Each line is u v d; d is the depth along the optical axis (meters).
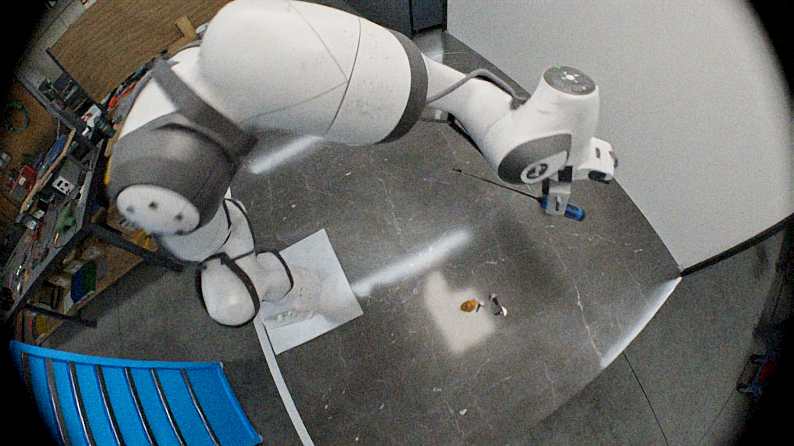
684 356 1.017
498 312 0.672
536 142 0.291
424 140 0.955
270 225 0.867
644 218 0.732
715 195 0.443
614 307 0.631
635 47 0.500
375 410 0.597
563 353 0.603
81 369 0.481
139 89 0.155
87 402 0.421
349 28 0.161
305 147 1.002
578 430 0.997
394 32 0.197
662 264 0.654
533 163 0.298
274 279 0.522
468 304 0.628
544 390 0.568
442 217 0.818
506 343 0.640
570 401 1.082
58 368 0.382
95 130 1.284
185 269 1.650
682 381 0.950
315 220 0.858
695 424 0.778
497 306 0.686
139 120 0.134
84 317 1.520
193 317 1.487
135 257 1.485
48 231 0.878
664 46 0.418
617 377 1.082
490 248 0.760
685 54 0.373
